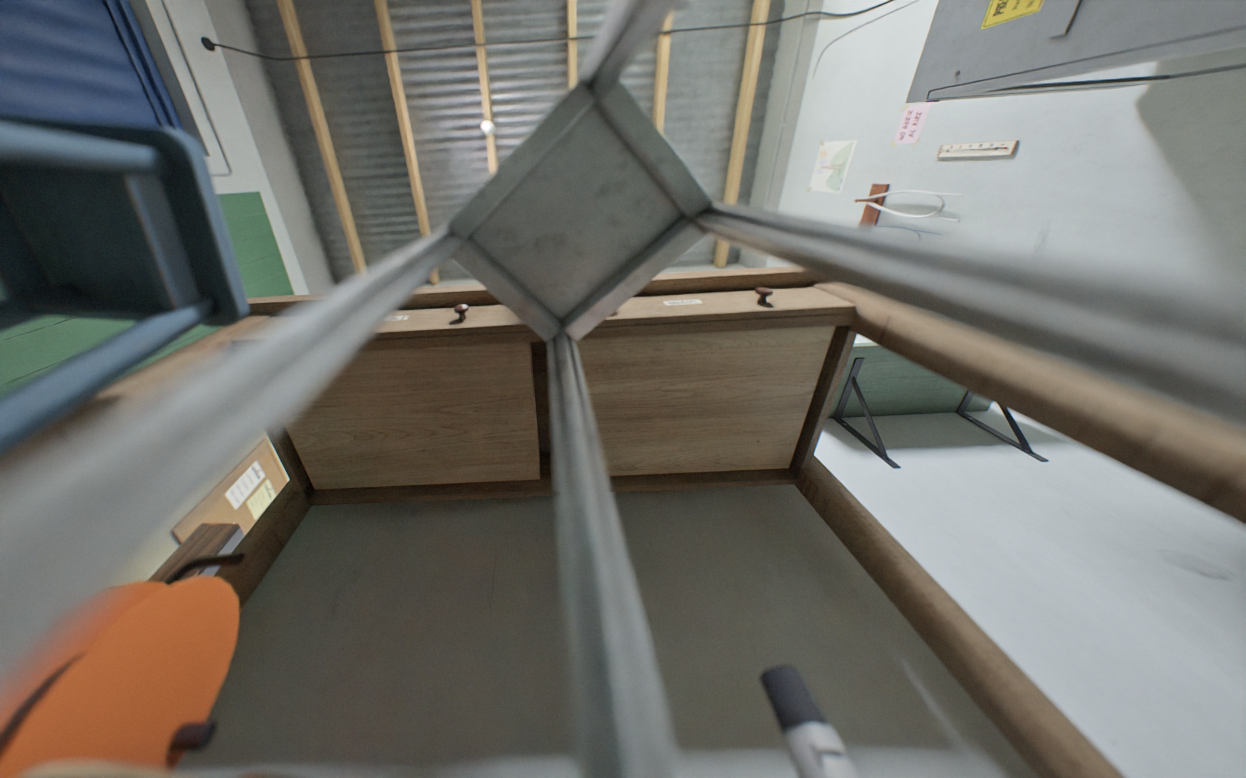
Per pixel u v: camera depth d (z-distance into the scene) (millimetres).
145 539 91
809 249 276
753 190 2378
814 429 721
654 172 464
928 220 1322
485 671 561
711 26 2021
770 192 2206
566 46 2069
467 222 473
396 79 2045
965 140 1194
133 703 354
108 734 334
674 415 715
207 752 499
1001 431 959
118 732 341
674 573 678
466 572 703
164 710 378
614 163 478
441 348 647
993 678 450
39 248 440
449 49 2068
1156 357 121
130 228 430
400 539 776
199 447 113
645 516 791
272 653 600
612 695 167
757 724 491
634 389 688
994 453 893
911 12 1338
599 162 478
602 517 269
